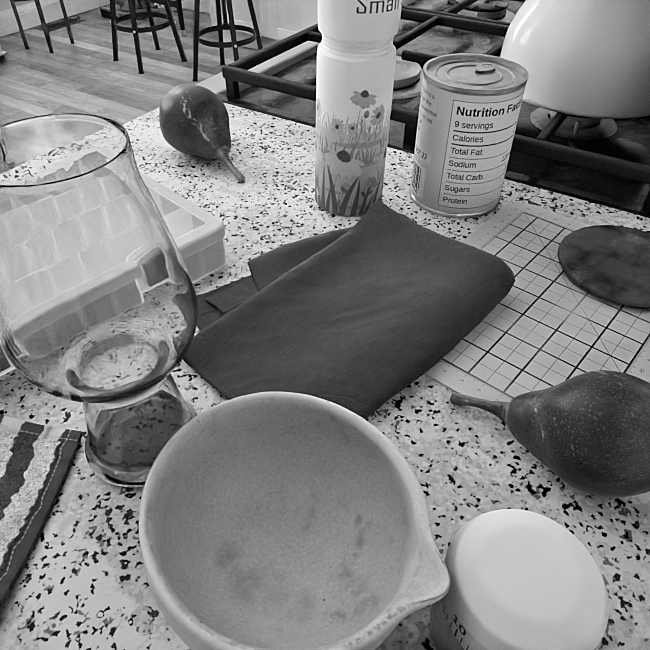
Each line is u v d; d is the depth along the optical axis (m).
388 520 0.268
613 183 0.591
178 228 0.470
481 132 0.465
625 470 0.271
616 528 0.302
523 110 0.725
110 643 0.261
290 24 3.346
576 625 0.209
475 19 0.867
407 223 0.463
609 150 0.645
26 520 0.301
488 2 0.999
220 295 0.433
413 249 0.446
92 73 3.345
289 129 0.656
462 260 0.422
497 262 0.417
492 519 0.240
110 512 0.309
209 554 0.268
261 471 0.295
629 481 0.273
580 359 0.388
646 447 0.268
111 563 0.288
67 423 0.352
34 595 0.277
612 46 0.562
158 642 0.262
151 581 0.217
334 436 0.287
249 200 0.543
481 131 0.465
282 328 0.395
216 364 0.380
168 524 0.258
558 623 0.209
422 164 0.508
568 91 0.593
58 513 0.308
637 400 0.276
